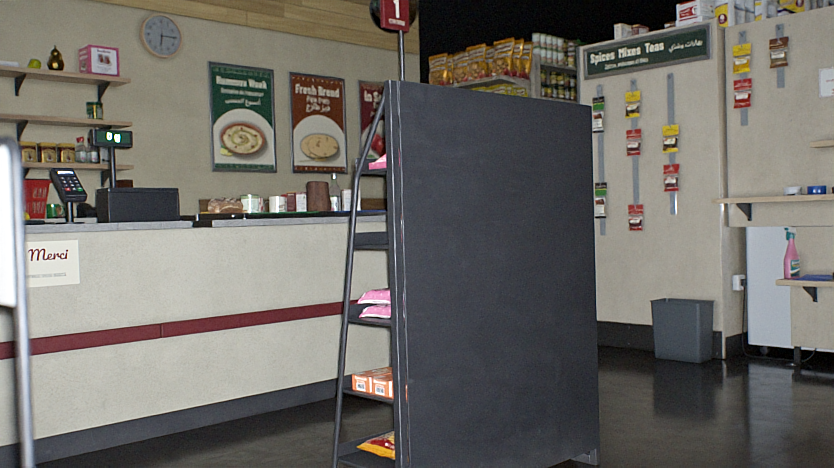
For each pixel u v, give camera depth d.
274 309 3.490
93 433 2.996
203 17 5.720
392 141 2.026
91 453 2.968
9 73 4.721
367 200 6.773
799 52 4.160
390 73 6.983
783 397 3.521
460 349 2.190
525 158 2.388
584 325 2.597
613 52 4.866
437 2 7.389
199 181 5.711
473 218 2.228
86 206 4.877
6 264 0.926
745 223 4.402
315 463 2.766
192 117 5.675
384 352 3.949
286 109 6.228
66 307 2.890
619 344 4.918
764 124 4.306
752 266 4.533
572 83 7.174
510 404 2.337
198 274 3.253
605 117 4.932
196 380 3.246
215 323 3.281
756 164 4.345
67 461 2.876
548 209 2.466
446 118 2.154
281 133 6.196
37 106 4.950
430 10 7.325
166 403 3.156
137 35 5.396
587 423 2.607
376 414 3.431
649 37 4.681
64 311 2.885
